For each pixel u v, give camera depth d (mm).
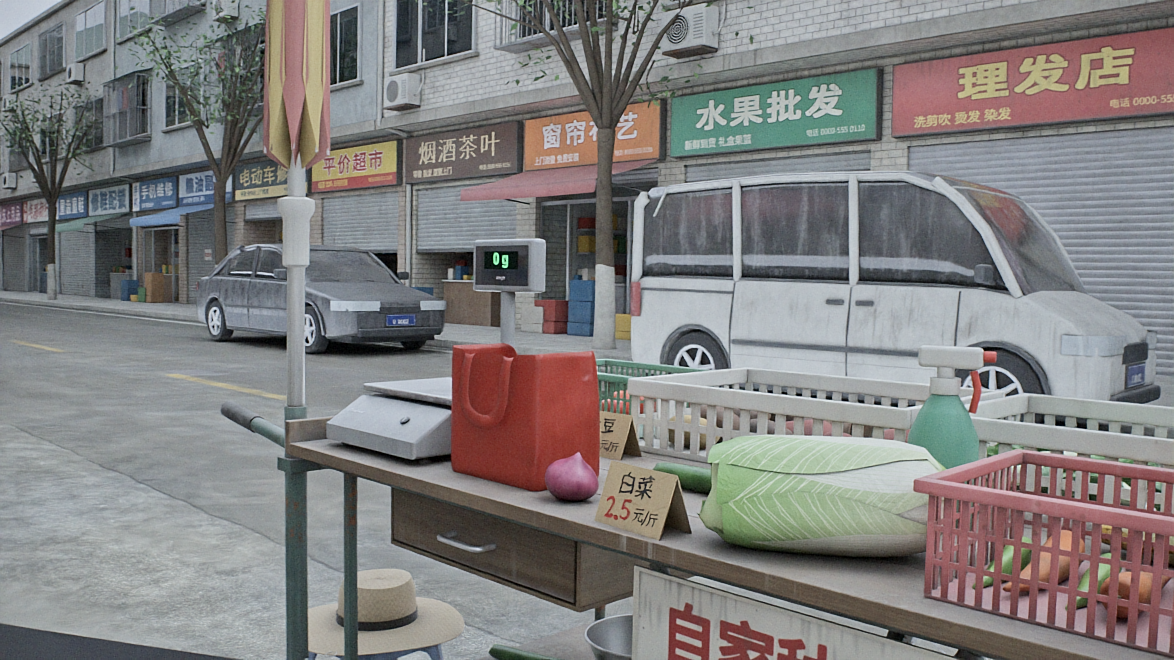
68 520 4059
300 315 1824
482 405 1504
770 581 1048
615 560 1449
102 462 5309
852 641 1043
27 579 3265
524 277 1827
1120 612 877
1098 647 837
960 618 911
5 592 3124
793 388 1957
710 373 1937
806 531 1078
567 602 1424
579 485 1344
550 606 3140
